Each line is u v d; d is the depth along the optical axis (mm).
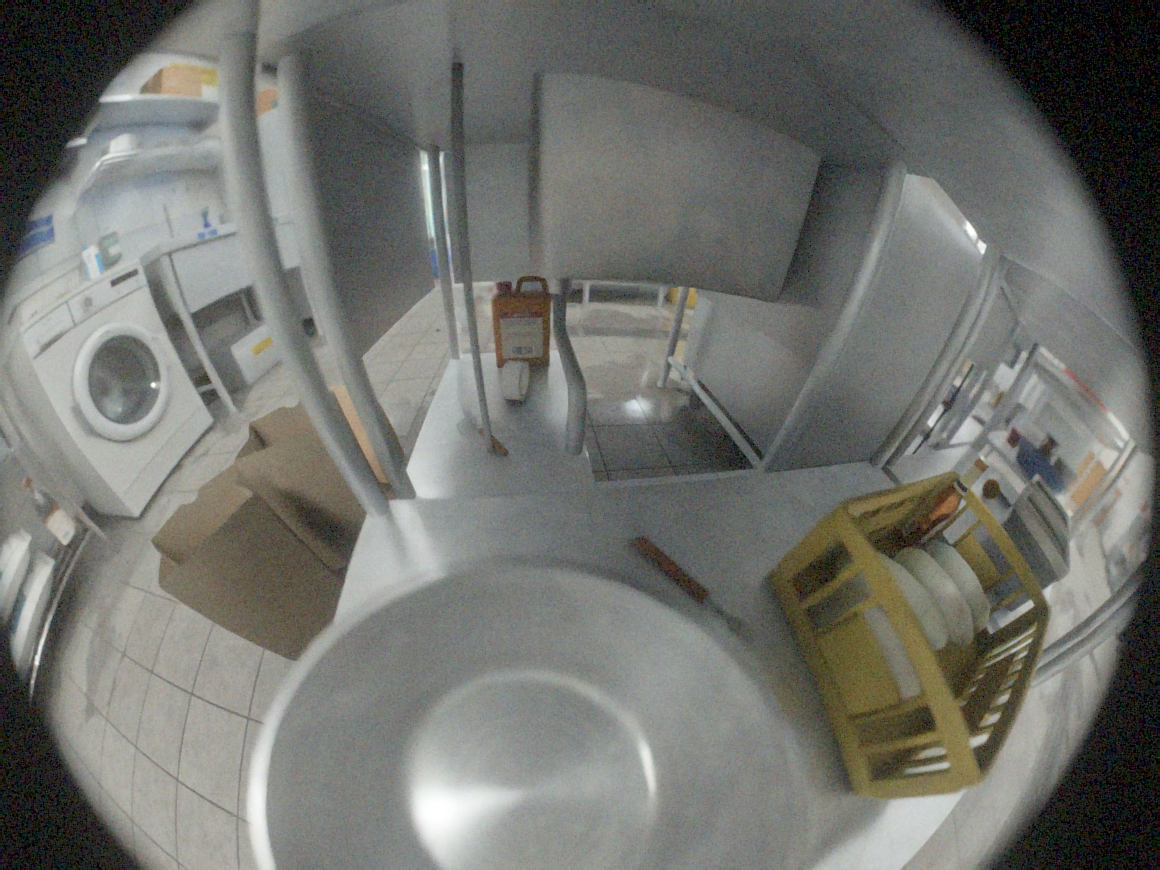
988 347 424
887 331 426
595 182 363
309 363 248
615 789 186
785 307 555
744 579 367
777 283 497
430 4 80
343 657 177
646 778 192
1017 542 225
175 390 675
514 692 252
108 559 337
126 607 287
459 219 341
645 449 900
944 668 200
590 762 205
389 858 103
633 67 209
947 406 568
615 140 317
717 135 306
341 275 340
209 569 219
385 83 200
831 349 421
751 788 128
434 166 577
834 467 552
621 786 188
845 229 350
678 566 368
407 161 477
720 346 887
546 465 631
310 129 151
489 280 857
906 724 169
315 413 277
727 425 784
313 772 117
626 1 92
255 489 342
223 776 176
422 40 131
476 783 184
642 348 1508
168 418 649
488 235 761
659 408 1076
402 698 207
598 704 247
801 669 268
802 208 382
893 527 379
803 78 129
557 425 735
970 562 260
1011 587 221
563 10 110
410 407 1018
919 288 351
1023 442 543
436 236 714
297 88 107
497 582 239
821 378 458
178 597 178
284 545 327
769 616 325
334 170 258
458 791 176
